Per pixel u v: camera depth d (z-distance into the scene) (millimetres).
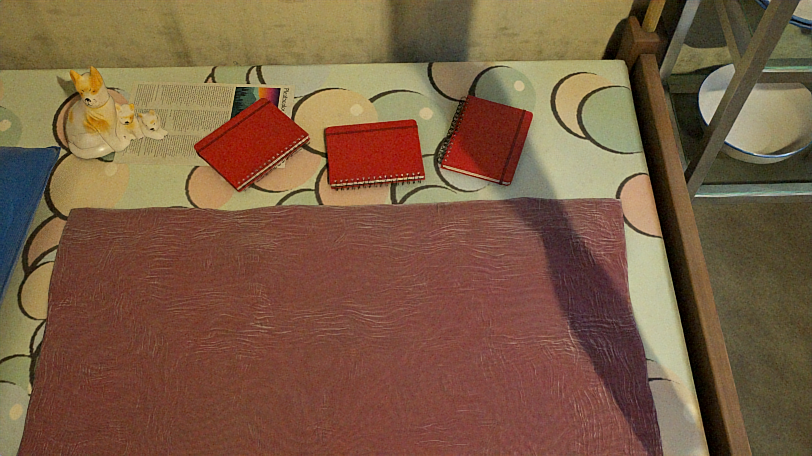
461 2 1439
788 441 1533
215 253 1263
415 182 1333
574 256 1261
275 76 1445
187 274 1244
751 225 1772
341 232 1282
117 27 1465
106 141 1335
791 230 1766
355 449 1109
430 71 1453
